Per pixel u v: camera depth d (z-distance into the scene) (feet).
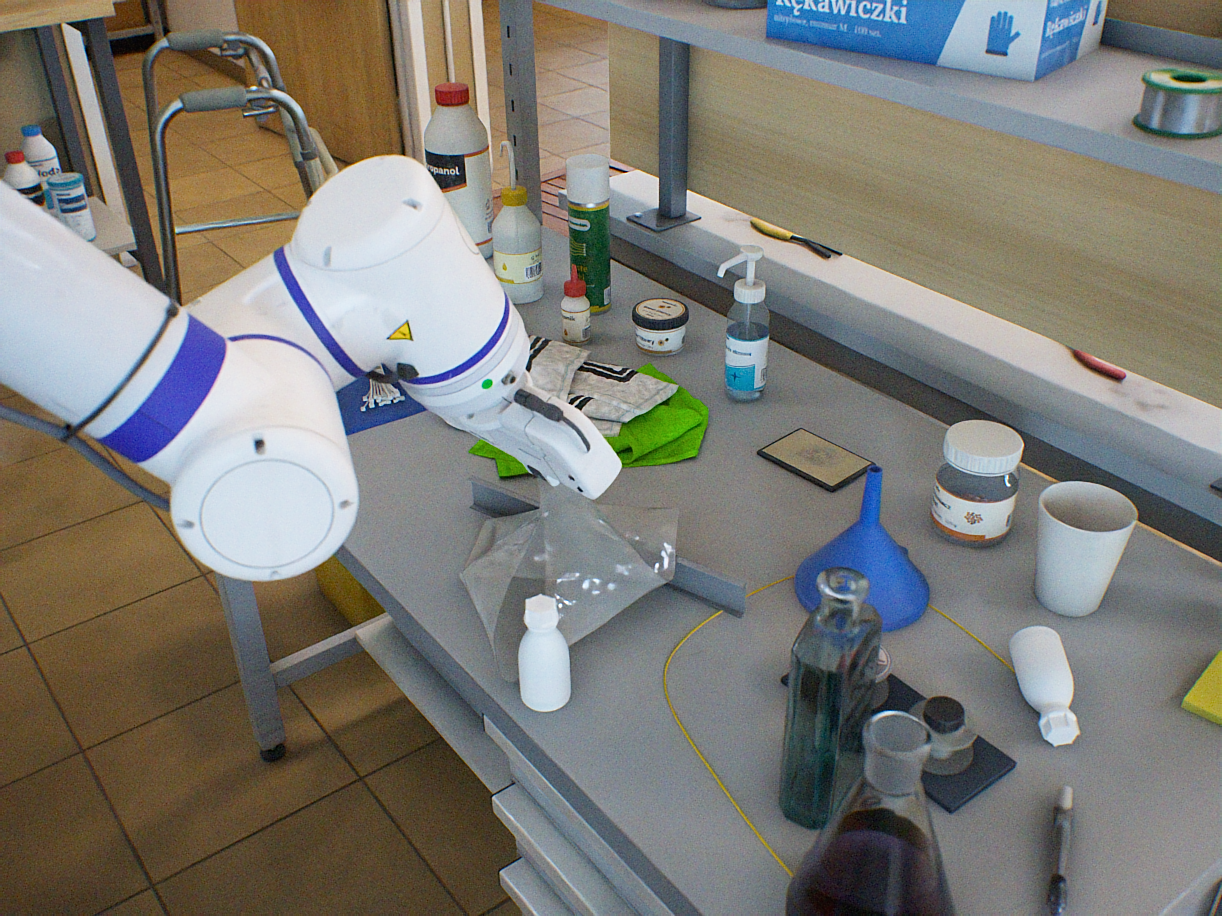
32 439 9.124
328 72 13.966
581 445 2.820
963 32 2.911
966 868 2.624
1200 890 2.627
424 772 6.215
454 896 5.571
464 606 3.415
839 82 3.059
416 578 3.528
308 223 2.550
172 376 2.082
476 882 5.630
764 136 5.145
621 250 5.920
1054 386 4.294
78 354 1.993
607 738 2.972
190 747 6.394
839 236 4.987
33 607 7.416
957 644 3.241
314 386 2.329
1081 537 3.148
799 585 3.418
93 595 7.505
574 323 4.715
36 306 1.942
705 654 3.226
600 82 17.301
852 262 5.261
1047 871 2.614
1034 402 4.201
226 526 2.143
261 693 6.047
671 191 5.630
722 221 5.699
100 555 7.858
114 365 2.025
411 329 2.604
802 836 2.706
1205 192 3.679
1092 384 4.302
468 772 6.209
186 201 13.452
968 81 2.872
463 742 5.565
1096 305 4.118
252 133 15.543
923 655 3.206
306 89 14.485
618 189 6.096
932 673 3.147
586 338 4.769
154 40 19.982
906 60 3.039
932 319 4.770
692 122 5.491
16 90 10.662
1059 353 4.507
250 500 2.131
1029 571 3.503
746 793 2.815
